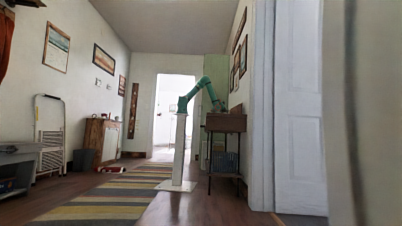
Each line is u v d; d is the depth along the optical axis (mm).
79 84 2798
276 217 1409
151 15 3180
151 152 4299
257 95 1631
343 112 583
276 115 1571
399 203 456
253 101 1629
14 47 1932
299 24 1691
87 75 2968
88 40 2973
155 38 3917
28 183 1736
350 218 554
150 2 2880
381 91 498
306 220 1419
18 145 1597
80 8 2800
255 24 1718
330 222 636
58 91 2431
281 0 1702
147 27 3537
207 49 4275
